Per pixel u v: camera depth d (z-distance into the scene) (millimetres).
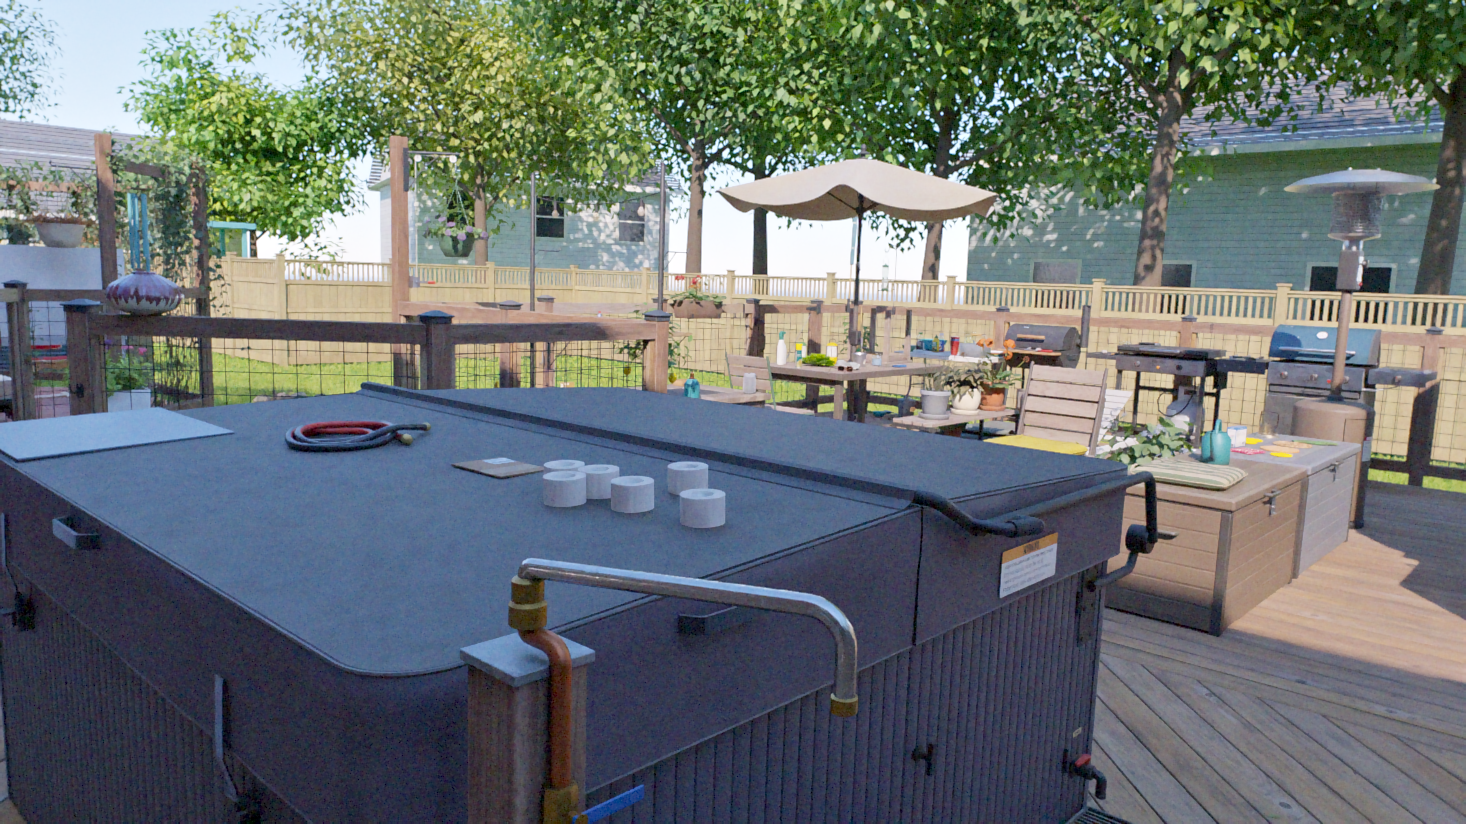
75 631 2002
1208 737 3179
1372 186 6306
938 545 1893
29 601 2225
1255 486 4325
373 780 1123
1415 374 7051
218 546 1567
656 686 1376
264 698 1279
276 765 1271
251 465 2134
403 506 1804
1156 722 3276
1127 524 4334
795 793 1704
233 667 1346
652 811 1446
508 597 1342
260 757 1303
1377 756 3085
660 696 1385
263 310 17930
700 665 1439
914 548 1831
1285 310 12286
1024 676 2326
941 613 1932
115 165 7403
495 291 20391
